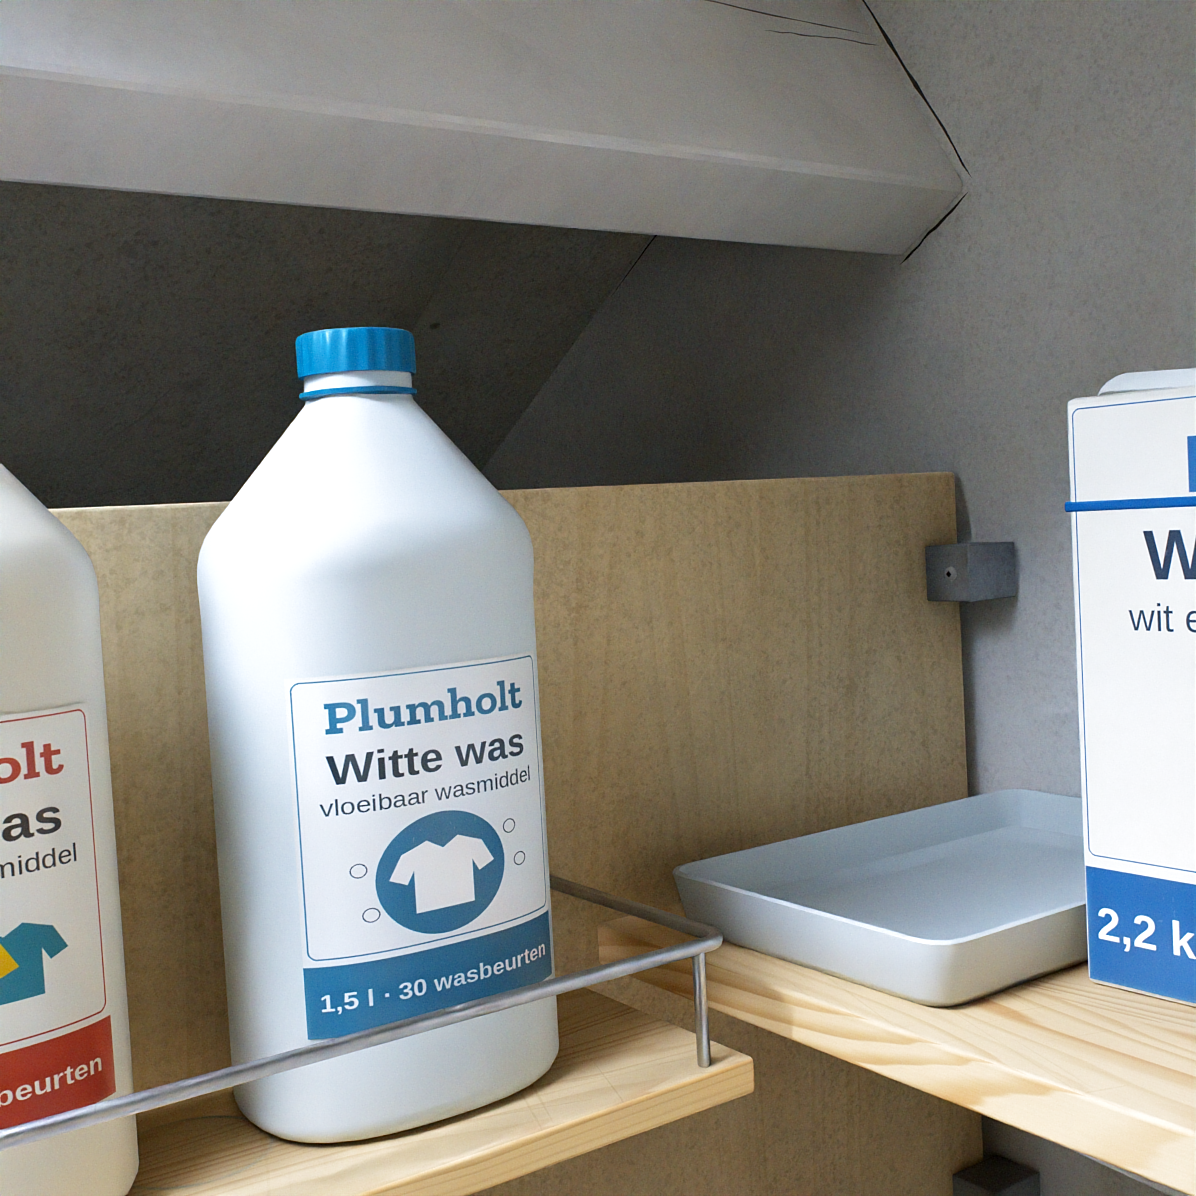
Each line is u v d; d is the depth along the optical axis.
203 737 0.548
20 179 0.547
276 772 0.468
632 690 0.664
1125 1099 0.434
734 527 0.698
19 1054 0.409
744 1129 0.706
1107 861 0.526
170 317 0.911
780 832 0.718
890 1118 0.764
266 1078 0.478
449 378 1.084
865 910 0.635
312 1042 0.471
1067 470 0.743
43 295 0.854
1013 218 0.759
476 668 0.493
